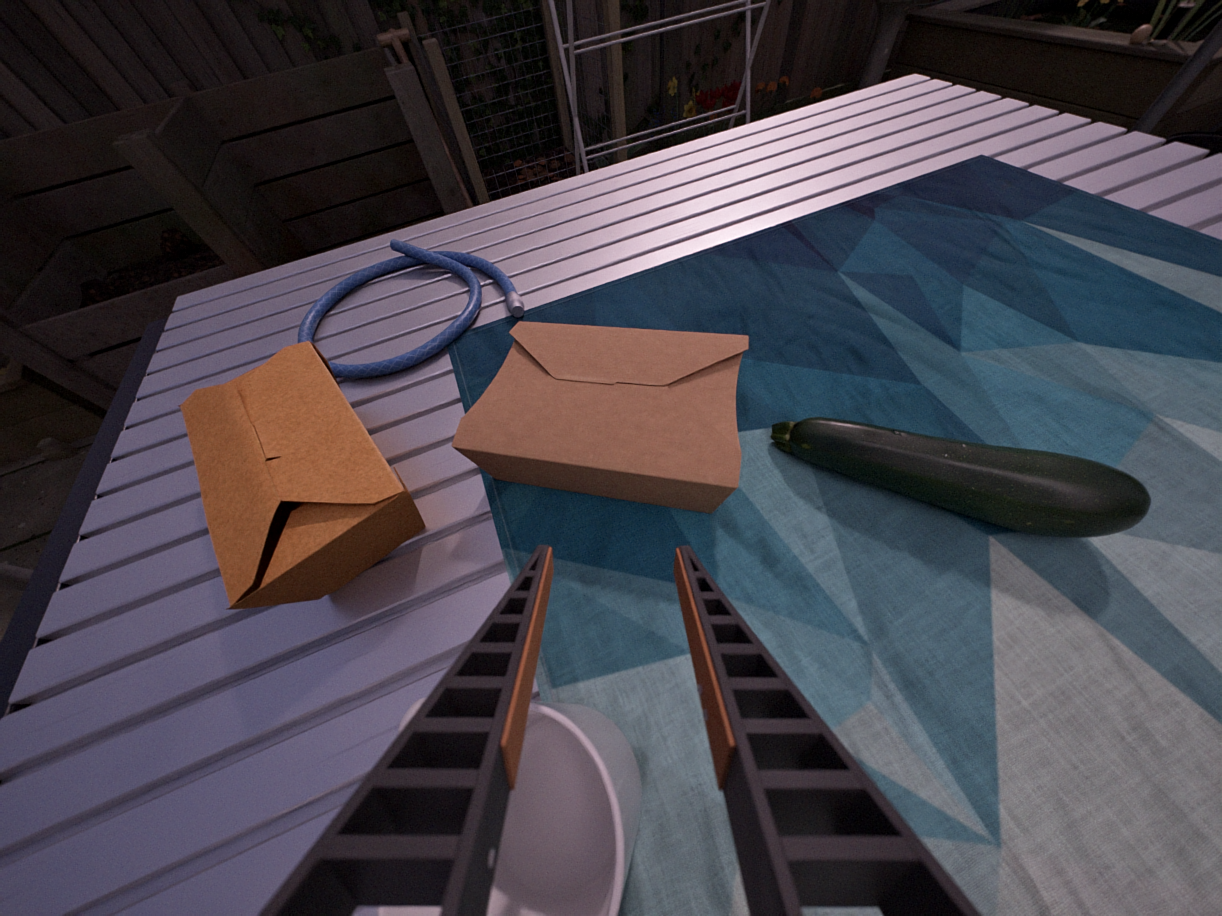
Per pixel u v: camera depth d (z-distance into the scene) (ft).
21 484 5.079
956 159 1.707
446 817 0.238
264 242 5.208
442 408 1.248
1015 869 0.566
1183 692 0.653
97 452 1.292
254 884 0.652
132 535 1.077
